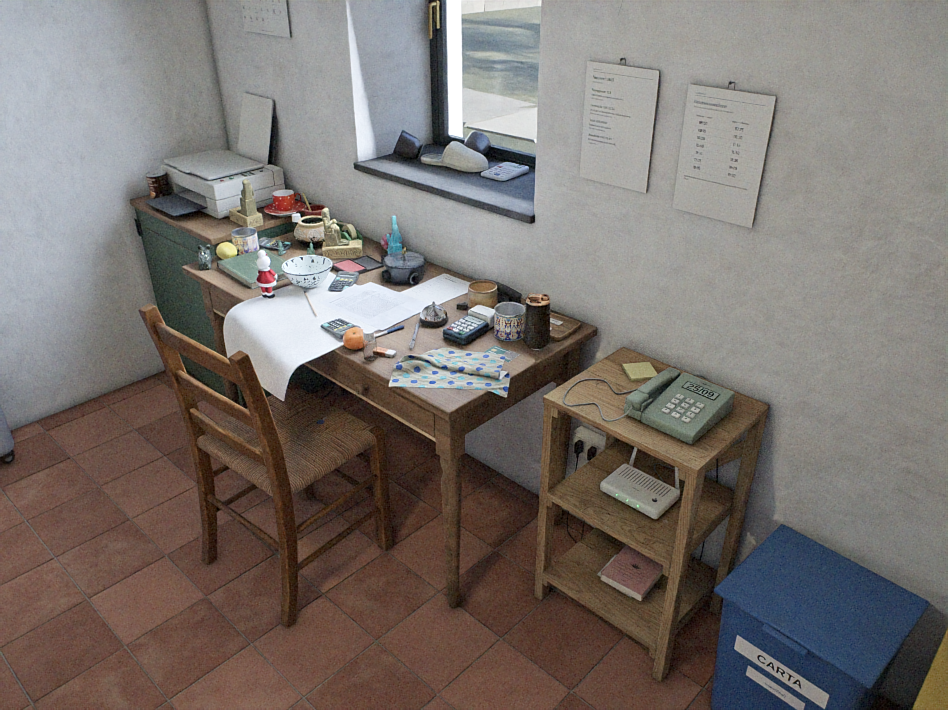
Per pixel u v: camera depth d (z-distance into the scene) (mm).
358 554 2473
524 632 2202
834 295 1722
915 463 1731
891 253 1604
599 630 2206
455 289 2447
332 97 2715
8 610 2276
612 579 2139
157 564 2437
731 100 1715
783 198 1723
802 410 1880
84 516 2632
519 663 2110
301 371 3231
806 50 1578
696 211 1875
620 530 1962
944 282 1554
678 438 1792
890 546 1848
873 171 1571
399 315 2282
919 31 1430
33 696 2024
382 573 2401
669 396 1876
